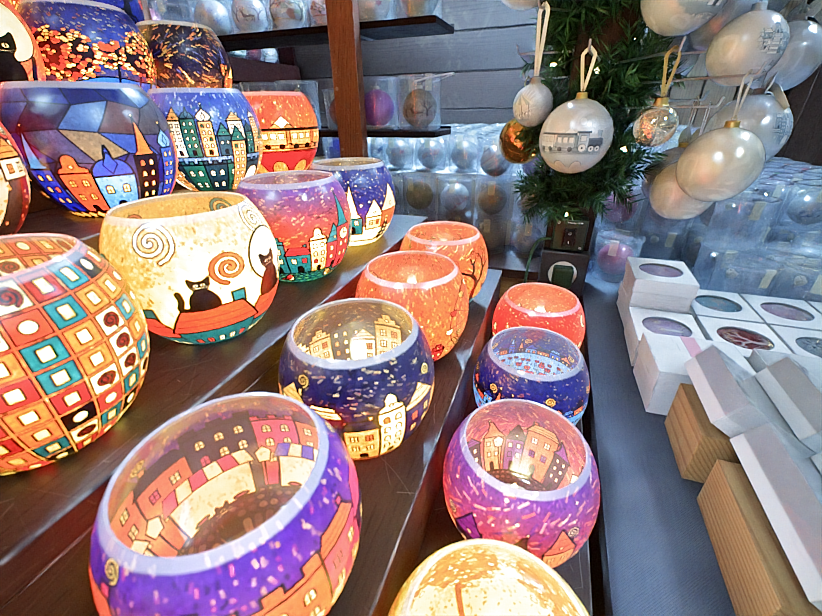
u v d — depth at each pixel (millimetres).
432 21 714
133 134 279
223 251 233
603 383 497
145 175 294
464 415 409
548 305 508
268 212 313
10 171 226
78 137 259
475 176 946
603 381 501
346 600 192
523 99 556
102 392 172
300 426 218
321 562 145
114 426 201
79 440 176
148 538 185
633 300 592
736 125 454
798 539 238
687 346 460
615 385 493
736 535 283
